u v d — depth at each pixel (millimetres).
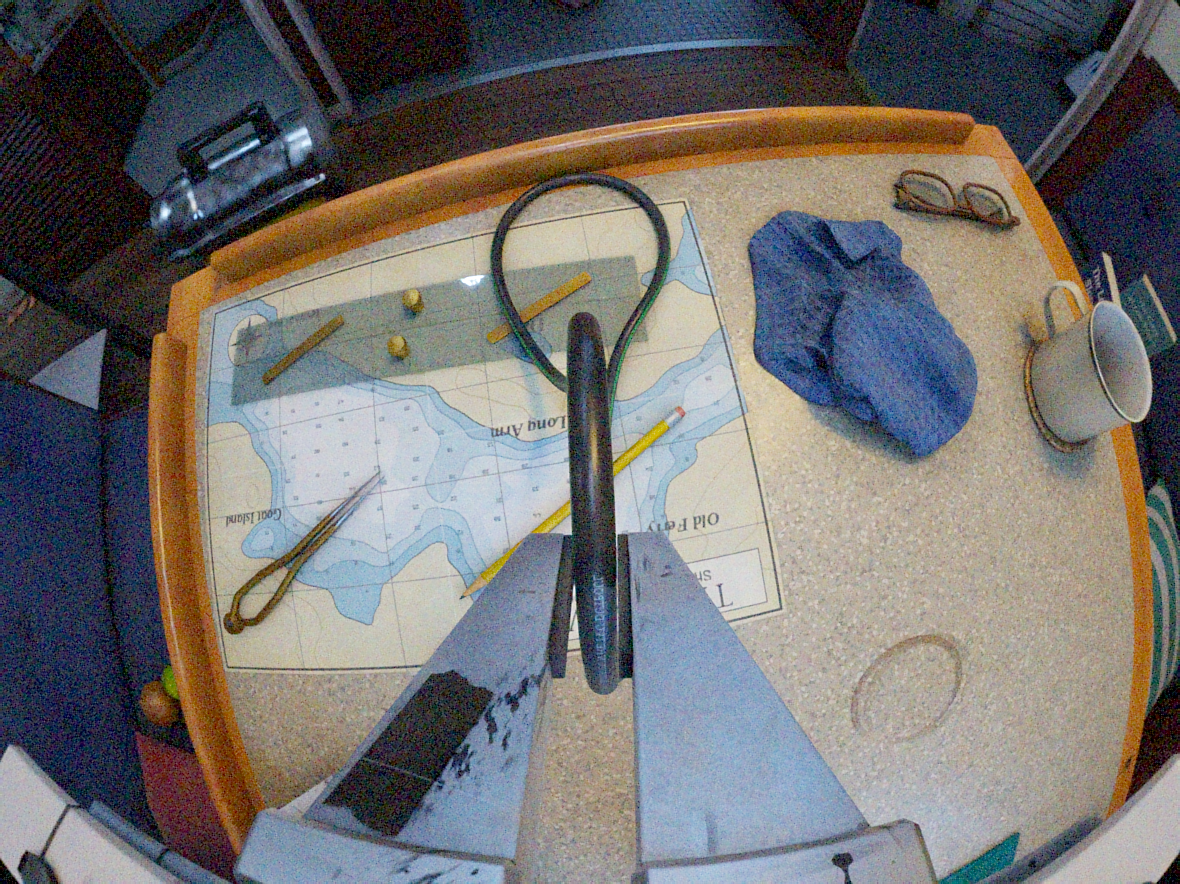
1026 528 289
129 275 1285
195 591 309
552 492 314
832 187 354
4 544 357
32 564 405
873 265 329
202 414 341
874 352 286
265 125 888
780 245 339
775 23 1358
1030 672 264
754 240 339
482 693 62
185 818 383
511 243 353
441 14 1144
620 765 276
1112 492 286
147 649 547
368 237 363
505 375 332
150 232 1318
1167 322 389
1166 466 472
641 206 355
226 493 325
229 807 246
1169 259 394
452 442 324
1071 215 602
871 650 282
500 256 342
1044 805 229
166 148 1425
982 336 322
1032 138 1238
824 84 1281
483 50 1368
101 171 991
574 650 293
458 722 57
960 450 305
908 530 297
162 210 878
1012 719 257
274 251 349
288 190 1008
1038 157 685
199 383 347
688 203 354
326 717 288
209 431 336
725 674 64
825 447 312
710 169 361
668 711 59
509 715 59
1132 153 395
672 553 94
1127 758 217
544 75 1321
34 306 1338
